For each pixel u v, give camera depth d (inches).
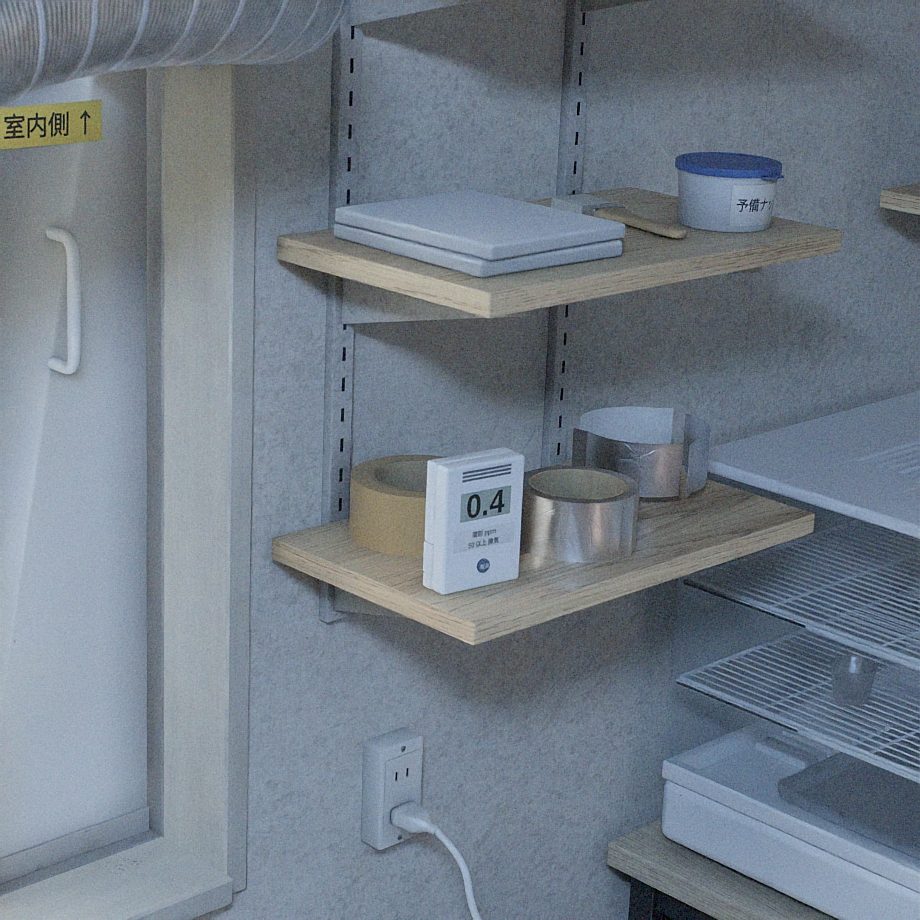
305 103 63.40
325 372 66.50
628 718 82.06
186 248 63.88
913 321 89.23
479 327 70.97
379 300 64.49
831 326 85.16
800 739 83.79
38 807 67.50
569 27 70.16
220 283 62.99
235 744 67.31
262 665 67.79
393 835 72.76
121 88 63.02
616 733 81.76
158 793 70.33
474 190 69.24
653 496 69.83
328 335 66.08
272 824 69.86
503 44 68.55
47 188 62.07
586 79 71.03
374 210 62.64
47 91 61.26
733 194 66.07
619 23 72.14
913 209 81.56
